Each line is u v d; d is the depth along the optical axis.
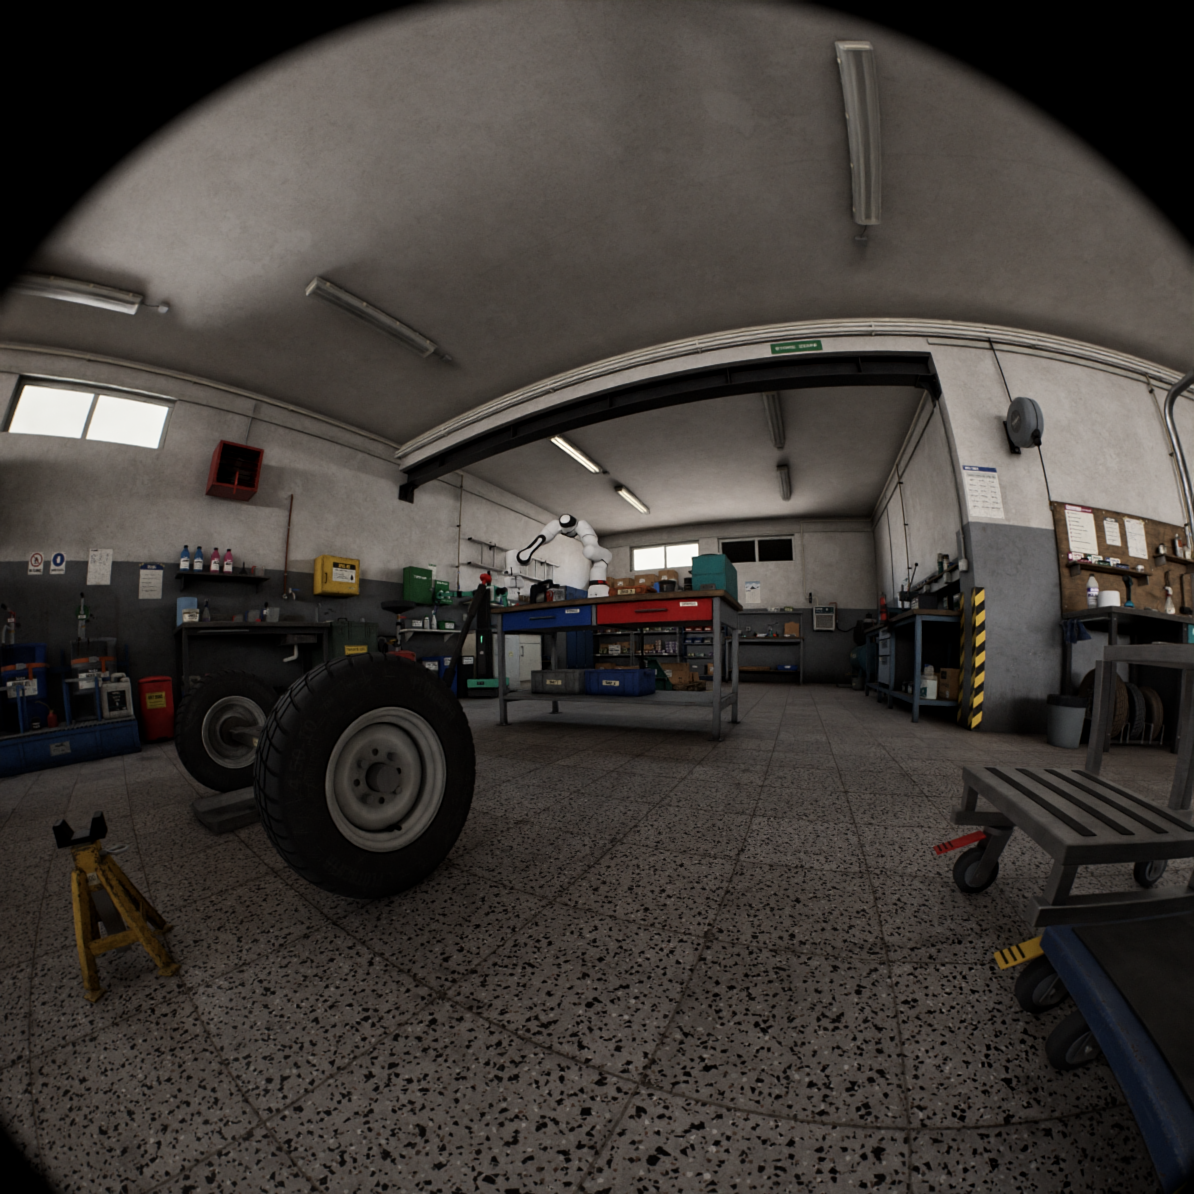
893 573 5.438
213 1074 0.223
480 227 1.393
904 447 3.886
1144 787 0.833
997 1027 0.295
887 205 0.932
